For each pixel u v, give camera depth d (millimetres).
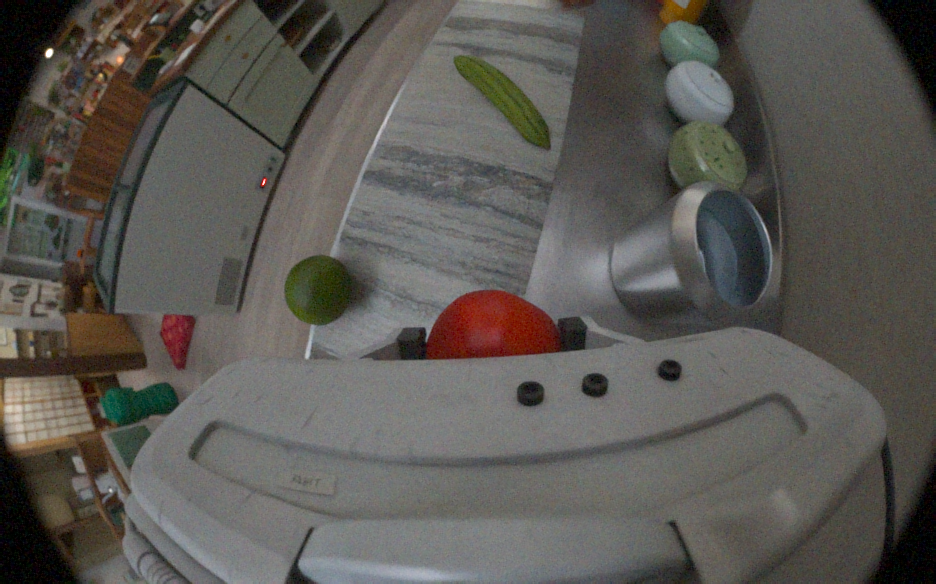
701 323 167
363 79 1350
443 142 296
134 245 552
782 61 124
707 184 149
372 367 76
